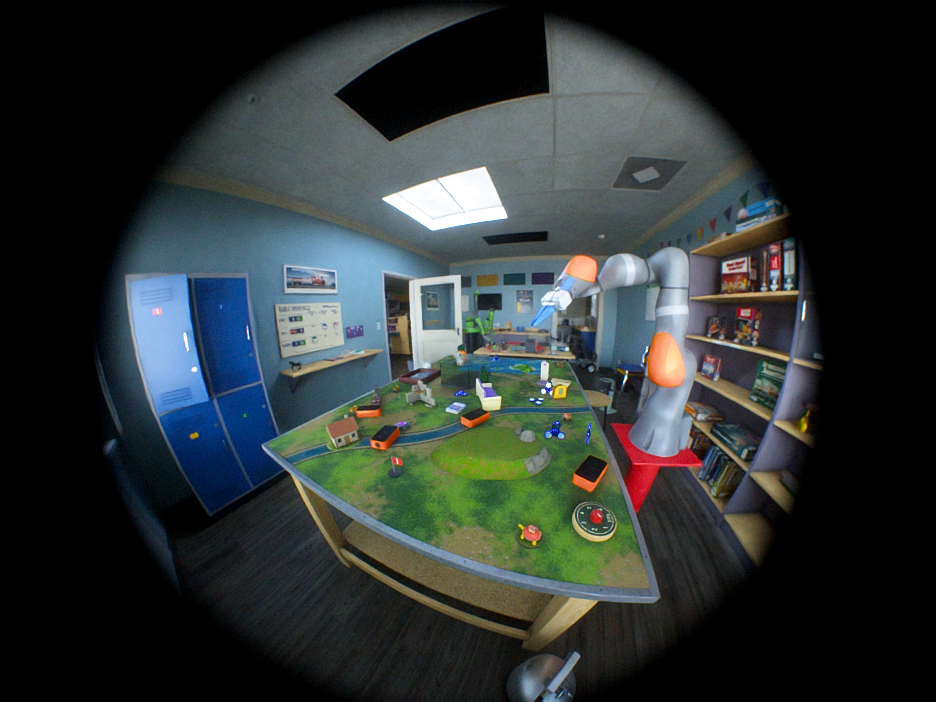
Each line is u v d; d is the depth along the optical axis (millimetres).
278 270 1628
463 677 367
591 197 1754
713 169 741
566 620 317
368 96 666
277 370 1745
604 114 708
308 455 594
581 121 815
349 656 401
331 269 2220
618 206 1806
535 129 967
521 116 867
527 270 4668
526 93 685
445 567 739
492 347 3328
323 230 2013
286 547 856
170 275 621
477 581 668
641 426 704
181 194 659
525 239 3404
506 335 4741
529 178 1588
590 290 770
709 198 1001
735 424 892
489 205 2498
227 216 1051
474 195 2235
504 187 1790
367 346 2976
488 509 425
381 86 616
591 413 838
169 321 629
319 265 2068
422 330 4169
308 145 919
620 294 3803
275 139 758
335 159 1146
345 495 452
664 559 665
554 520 373
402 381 1368
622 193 1536
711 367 1153
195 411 824
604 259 3901
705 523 743
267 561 728
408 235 3126
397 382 1382
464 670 394
